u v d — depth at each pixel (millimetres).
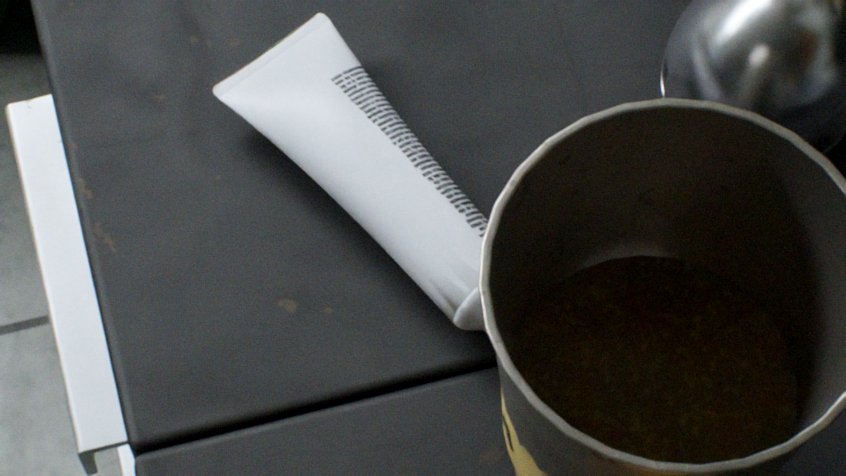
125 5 695
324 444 635
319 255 659
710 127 523
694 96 628
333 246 661
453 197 639
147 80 684
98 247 661
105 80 684
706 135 526
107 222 664
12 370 1602
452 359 646
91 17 693
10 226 1650
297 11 694
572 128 514
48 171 729
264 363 645
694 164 539
